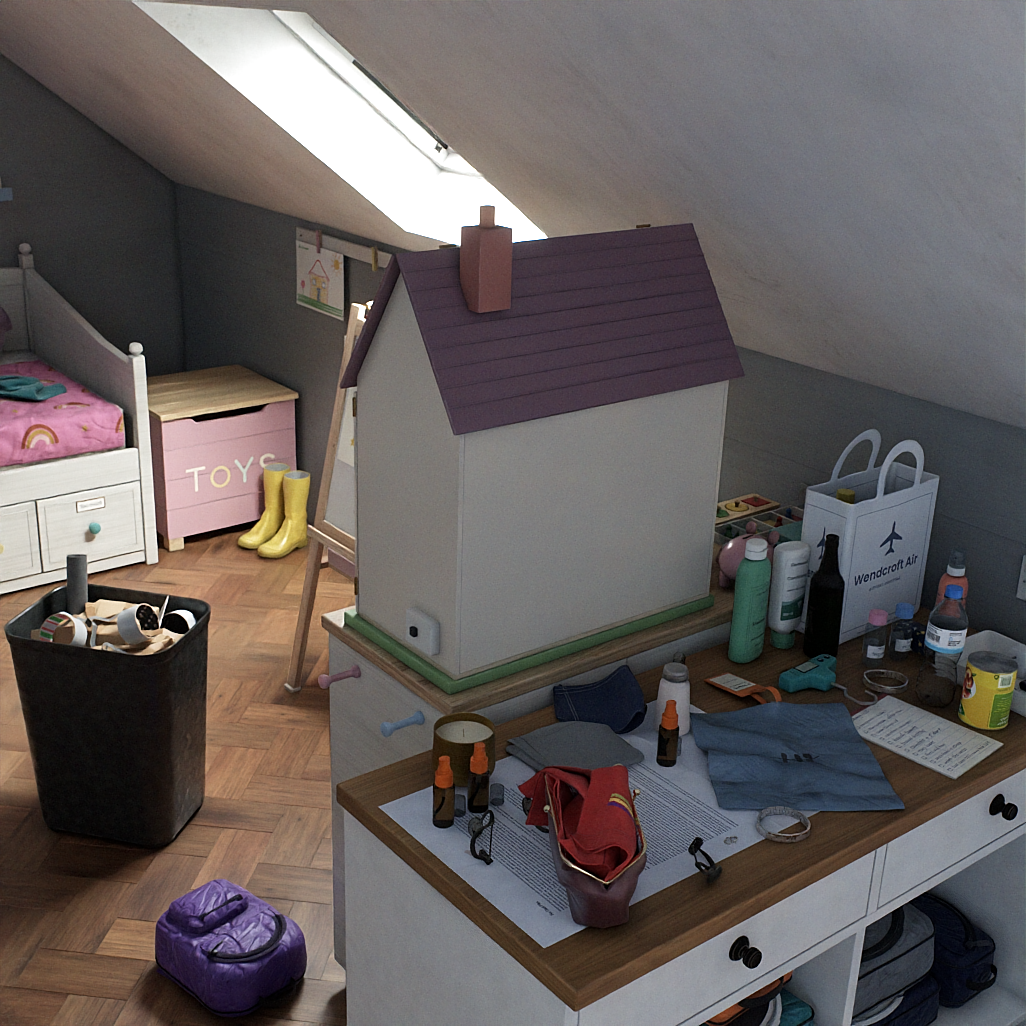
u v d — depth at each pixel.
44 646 2.840
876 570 2.396
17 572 4.179
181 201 5.129
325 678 2.254
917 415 2.678
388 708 2.241
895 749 2.061
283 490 4.558
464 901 1.706
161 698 2.856
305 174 3.797
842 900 1.924
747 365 3.009
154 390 4.626
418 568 2.119
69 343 4.651
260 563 4.490
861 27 1.540
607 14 1.858
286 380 4.752
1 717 3.511
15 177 4.786
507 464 2.030
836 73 1.667
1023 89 1.479
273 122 3.445
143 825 2.971
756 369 2.991
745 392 3.030
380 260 4.083
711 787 1.953
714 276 2.658
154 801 2.949
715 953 1.761
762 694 2.218
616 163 2.374
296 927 2.596
